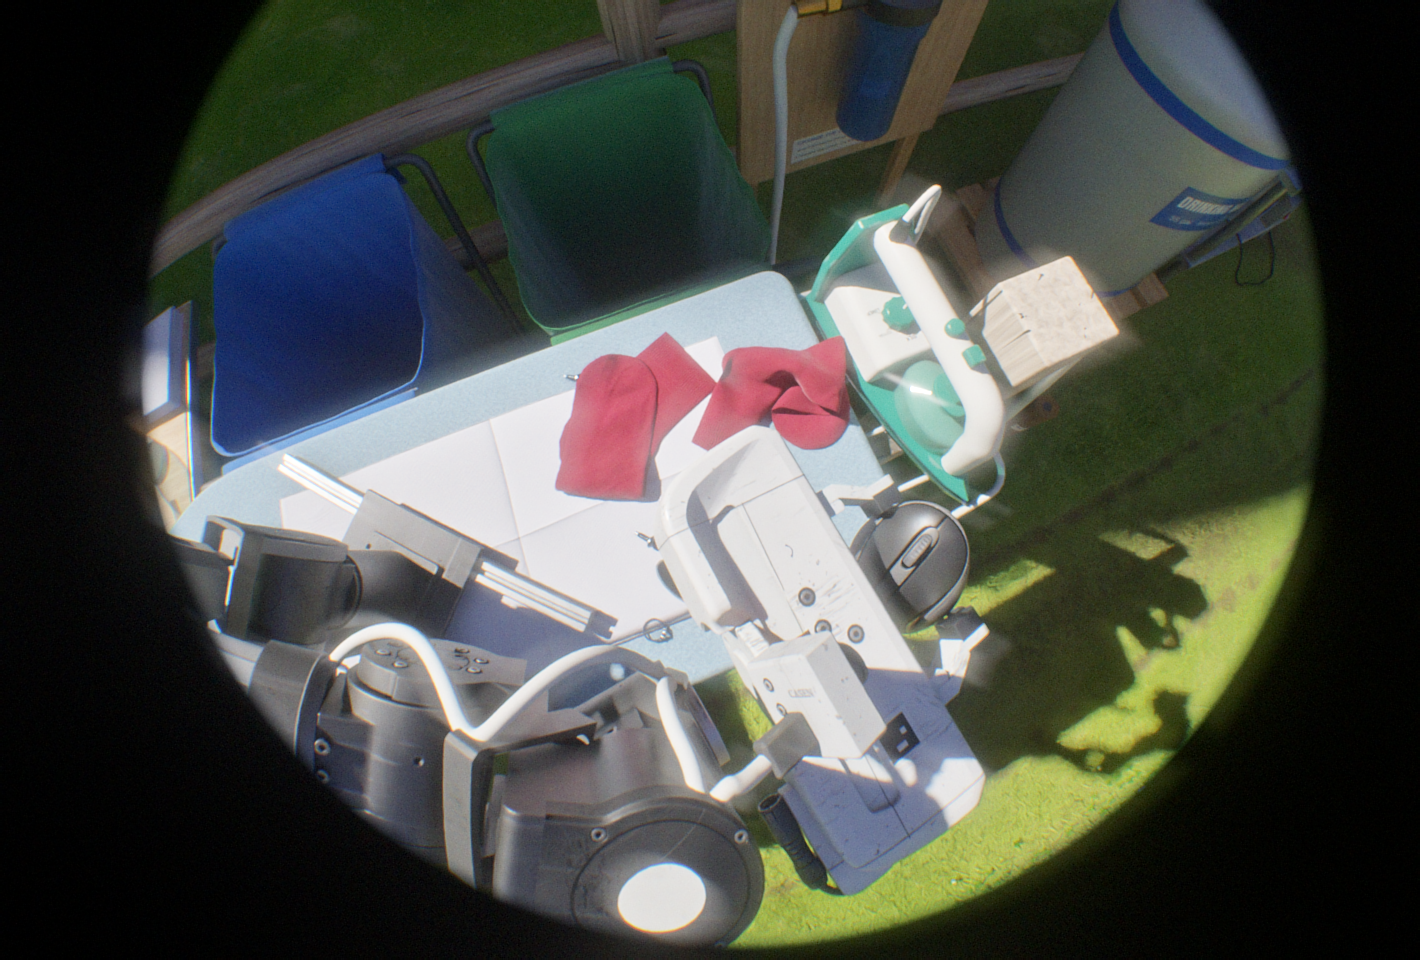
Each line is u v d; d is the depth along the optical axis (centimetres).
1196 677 115.9
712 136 80.5
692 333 55.7
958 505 132.4
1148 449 138.1
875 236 45.8
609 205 100.3
